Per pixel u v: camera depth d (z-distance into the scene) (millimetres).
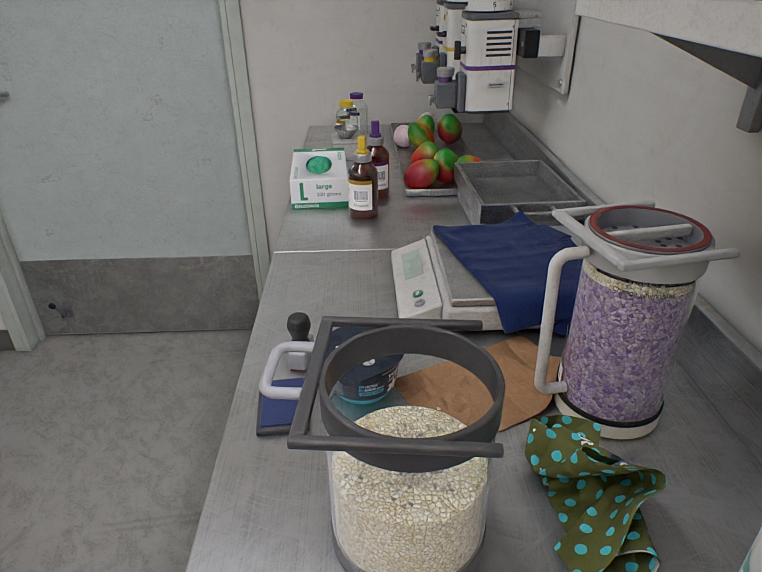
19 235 2165
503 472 588
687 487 569
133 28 1825
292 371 738
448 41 1437
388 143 1668
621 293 548
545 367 617
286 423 640
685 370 729
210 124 1986
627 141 915
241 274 2284
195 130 1994
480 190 1184
